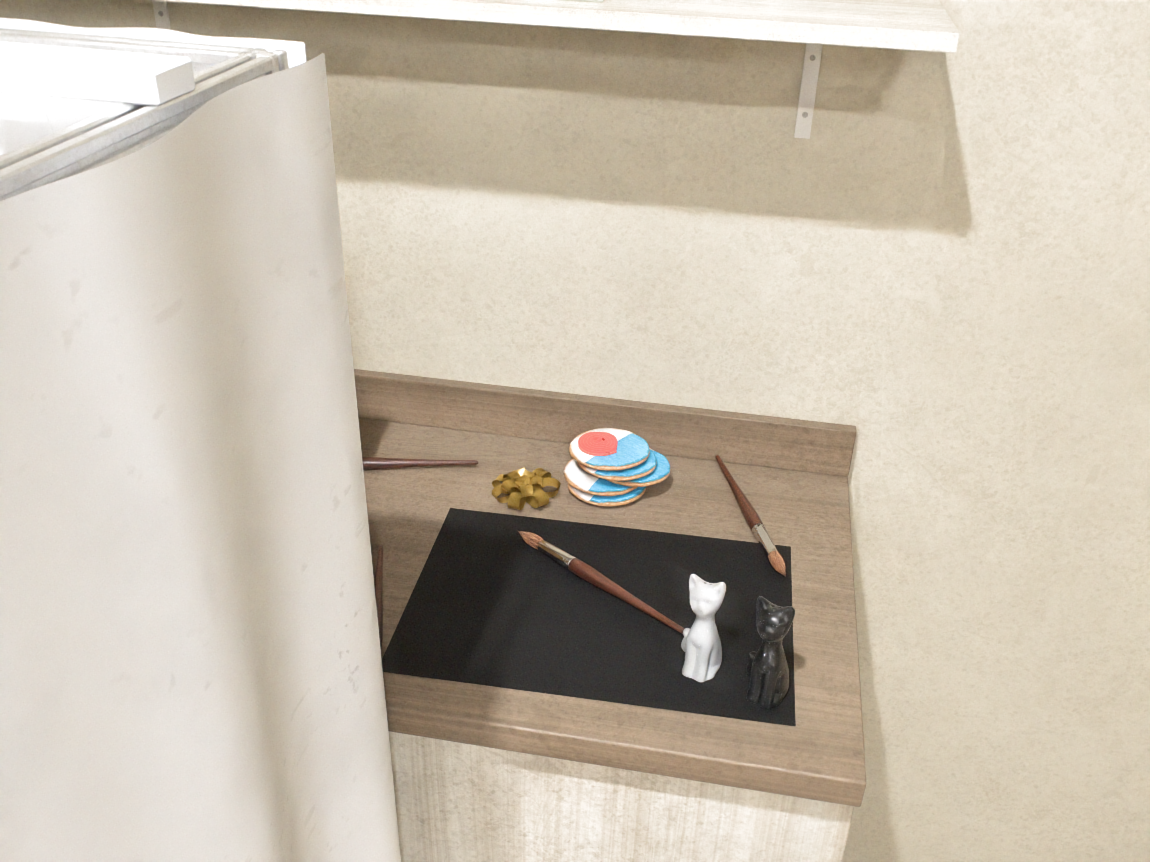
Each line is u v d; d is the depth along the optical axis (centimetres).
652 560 128.0
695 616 119.5
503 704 107.3
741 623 118.7
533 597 121.5
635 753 103.5
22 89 52.1
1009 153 123.1
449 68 129.7
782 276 135.1
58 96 51.9
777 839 109.4
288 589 70.4
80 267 43.3
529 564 126.6
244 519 60.2
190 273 50.3
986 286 131.1
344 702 80.6
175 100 52.4
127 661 51.1
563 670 111.5
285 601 70.2
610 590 121.1
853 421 143.2
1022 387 136.6
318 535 72.3
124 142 49.6
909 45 99.0
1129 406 135.3
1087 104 119.1
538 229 137.8
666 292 138.9
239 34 132.3
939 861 180.1
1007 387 137.0
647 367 144.7
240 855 63.2
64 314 43.1
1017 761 166.6
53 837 48.6
